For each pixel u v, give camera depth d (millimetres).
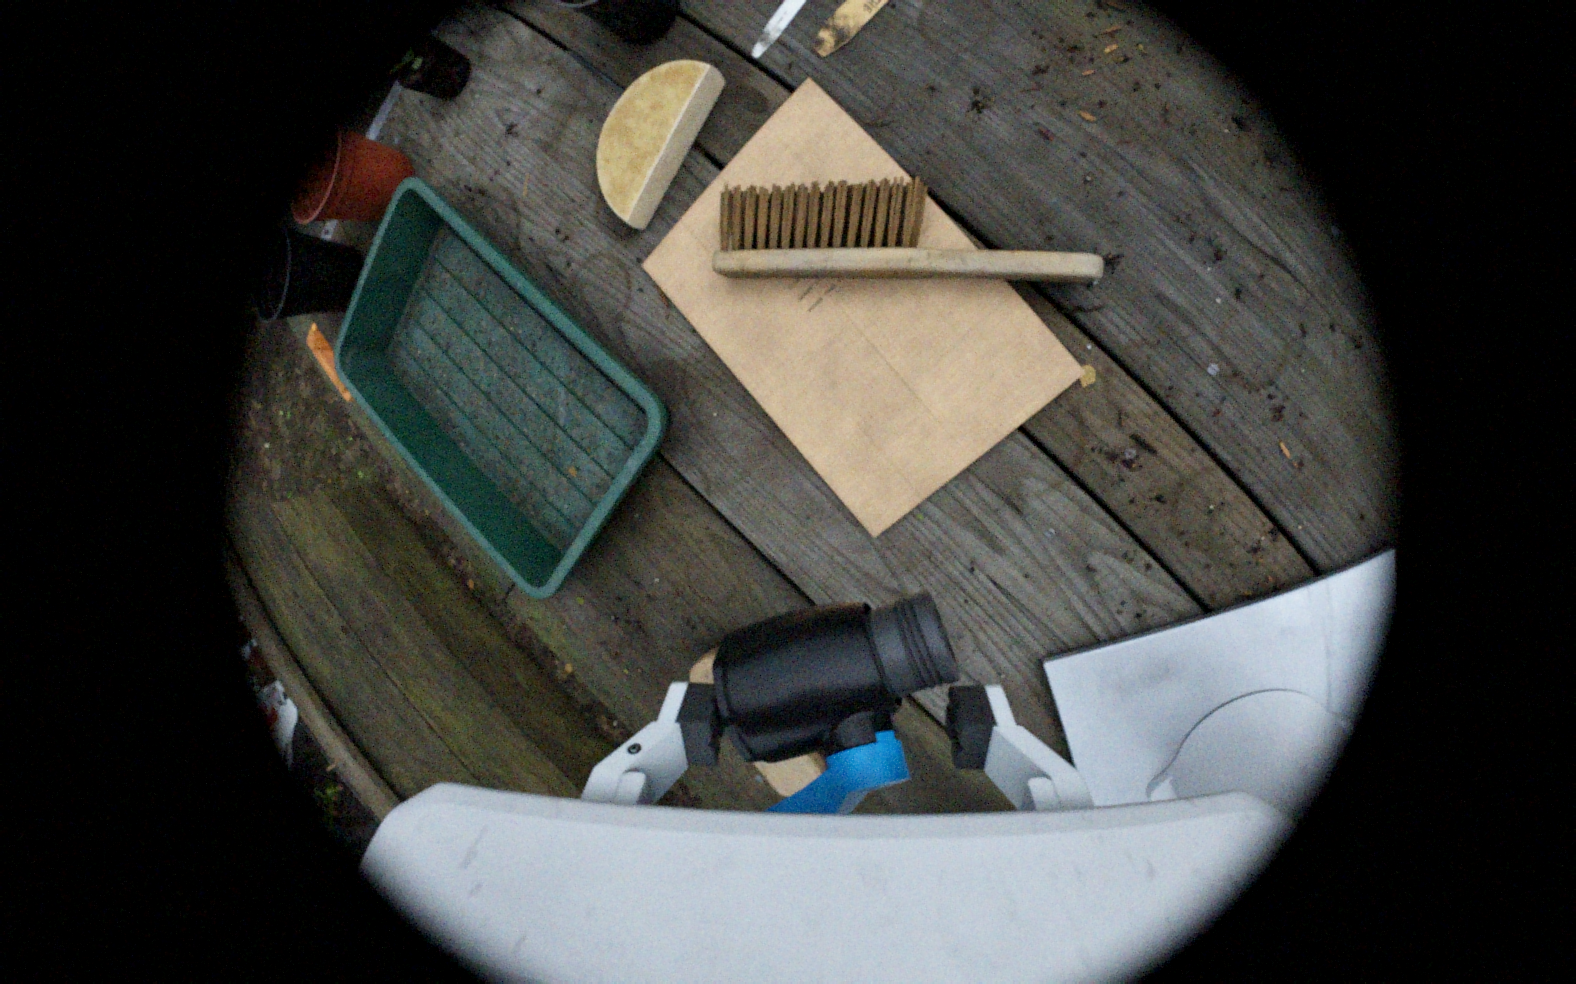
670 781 137
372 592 1421
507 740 1399
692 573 482
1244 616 350
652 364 453
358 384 499
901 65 354
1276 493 340
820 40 363
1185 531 363
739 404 438
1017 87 337
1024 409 375
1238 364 333
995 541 402
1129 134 323
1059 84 329
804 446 425
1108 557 382
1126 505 371
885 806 475
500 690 1498
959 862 91
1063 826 96
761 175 393
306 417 1791
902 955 77
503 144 453
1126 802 399
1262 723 332
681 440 459
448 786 106
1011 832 96
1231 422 341
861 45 358
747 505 454
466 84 453
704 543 473
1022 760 123
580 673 1607
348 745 1071
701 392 445
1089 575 388
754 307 415
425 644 1432
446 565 1680
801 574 452
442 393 522
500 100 446
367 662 1271
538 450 500
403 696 1281
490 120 452
